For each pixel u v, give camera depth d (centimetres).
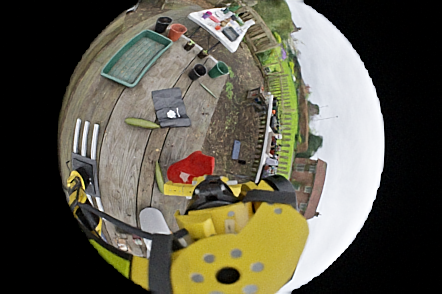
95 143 17.7
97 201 13.9
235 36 84.3
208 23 52.7
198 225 5.4
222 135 182.3
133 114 31.5
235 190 17.4
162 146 44.7
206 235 5.4
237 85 206.5
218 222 6.9
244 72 227.2
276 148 167.9
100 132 20.2
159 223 28.9
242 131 226.8
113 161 25.5
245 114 232.3
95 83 11.9
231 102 194.1
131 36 37.6
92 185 13.3
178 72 43.4
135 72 27.2
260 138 278.5
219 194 8.1
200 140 58.2
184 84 47.3
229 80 186.7
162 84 38.9
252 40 215.5
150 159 38.8
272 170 160.2
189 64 47.1
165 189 15.5
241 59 217.0
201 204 7.6
